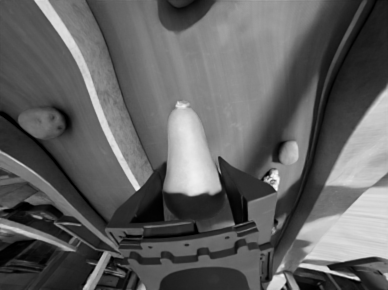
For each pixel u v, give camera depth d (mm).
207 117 205
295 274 2000
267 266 97
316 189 205
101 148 257
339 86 142
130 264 65
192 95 192
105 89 159
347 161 156
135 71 180
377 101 118
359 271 420
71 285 2599
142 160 232
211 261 63
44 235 1113
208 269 63
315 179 207
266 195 79
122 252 70
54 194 308
